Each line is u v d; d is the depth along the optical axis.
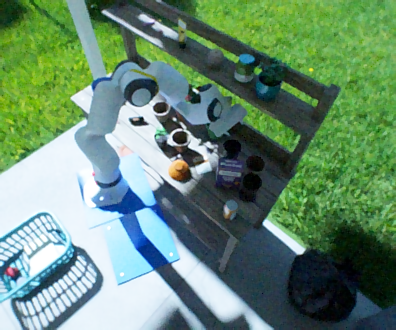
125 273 2.030
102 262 2.082
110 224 2.234
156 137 1.553
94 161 1.099
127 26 1.548
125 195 1.422
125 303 1.932
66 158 2.594
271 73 1.134
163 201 2.092
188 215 2.033
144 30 1.529
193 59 1.394
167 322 1.872
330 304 1.645
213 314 1.902
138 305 1.926
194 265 2.080
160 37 1.494
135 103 0.978
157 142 1.560
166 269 2.061
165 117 1.680
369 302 1.958
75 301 1.934
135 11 1.635
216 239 1.938
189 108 1.309
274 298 1.962
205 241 1.929
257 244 2.174
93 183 1.350
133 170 1.505
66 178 2.476
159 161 1.570
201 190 1.473
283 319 1.891
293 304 1.843
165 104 1.700
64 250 1.870
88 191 1.359
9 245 1.997
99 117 1.020
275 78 1.123
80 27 2.086
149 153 1.600
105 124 1.041
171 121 1.736
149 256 2.100
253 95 1.257
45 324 1.857
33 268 1.964
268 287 2.002
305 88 1.178
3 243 2.150
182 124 1.723
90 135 1.108
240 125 1.492
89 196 1.357
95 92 0.991
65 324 1.858
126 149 2.346
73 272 2.039
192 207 2.069
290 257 2.121
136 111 1.778
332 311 1.689
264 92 1.181
